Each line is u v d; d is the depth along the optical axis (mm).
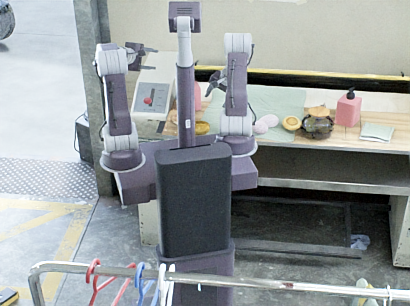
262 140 3096
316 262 3747
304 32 3508
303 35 3518
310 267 3718
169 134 3136
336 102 3305
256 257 3779
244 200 4160
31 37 5859
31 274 1598
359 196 4104
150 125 3287
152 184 2437
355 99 3126
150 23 3578
